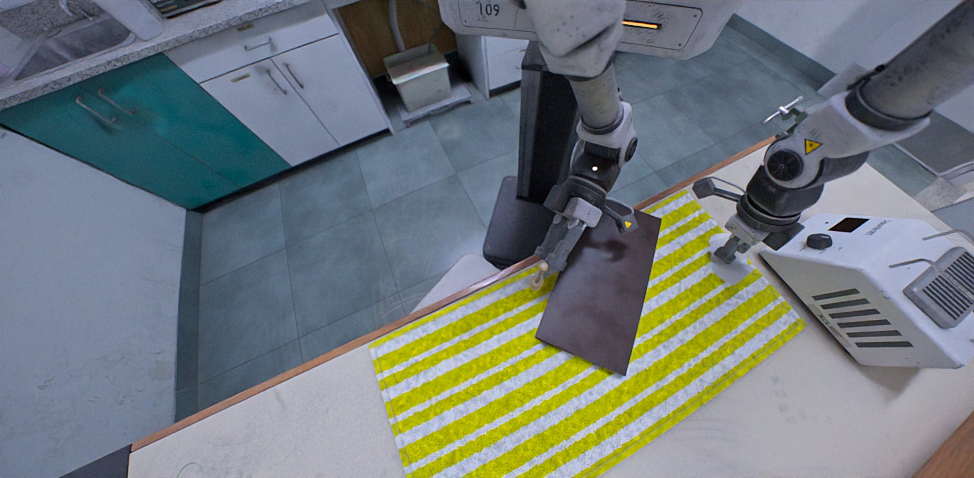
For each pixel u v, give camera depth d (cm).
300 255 143.9
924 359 28.5
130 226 116.9
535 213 120.9
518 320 41.1
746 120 174.6
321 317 128.6
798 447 32.2
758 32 209.7
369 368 39.1
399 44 163.9
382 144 176.9
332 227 150.7
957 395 33.3
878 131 19.3
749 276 42.2
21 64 89.8
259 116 128.5
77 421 77.2
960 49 14.4
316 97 134.6
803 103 180.6
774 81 192.0
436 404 36.4
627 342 37.2
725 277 41.8
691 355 37.6
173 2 93.9
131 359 97.4
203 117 116.6
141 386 96.7
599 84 25.1
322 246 145.7
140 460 34.3
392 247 143.7
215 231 153.4
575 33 18.9
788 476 31.0
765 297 40.6
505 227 118.5
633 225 38.3
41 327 78.2
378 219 151.6
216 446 34.9
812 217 44.3
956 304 27.3
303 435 35.4
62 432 73.3
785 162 26.0
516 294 42.8
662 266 43.7
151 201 131.3
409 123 184.3
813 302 37.9
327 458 34.2
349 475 33.3
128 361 96.2
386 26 166.8
